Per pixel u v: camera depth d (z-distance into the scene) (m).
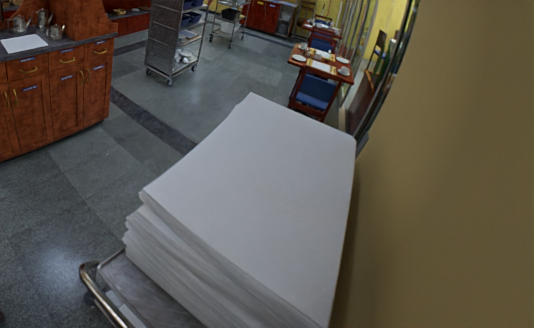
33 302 0.529
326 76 1.493
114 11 4.422
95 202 1.256
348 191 0.252
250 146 0.458
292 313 0.097
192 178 0.384
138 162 1.657
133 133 2.009
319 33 2.879
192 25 2.854
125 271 0.354
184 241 0.272
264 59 3.698
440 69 0.185
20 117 1.453
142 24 4.823
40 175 1.428
